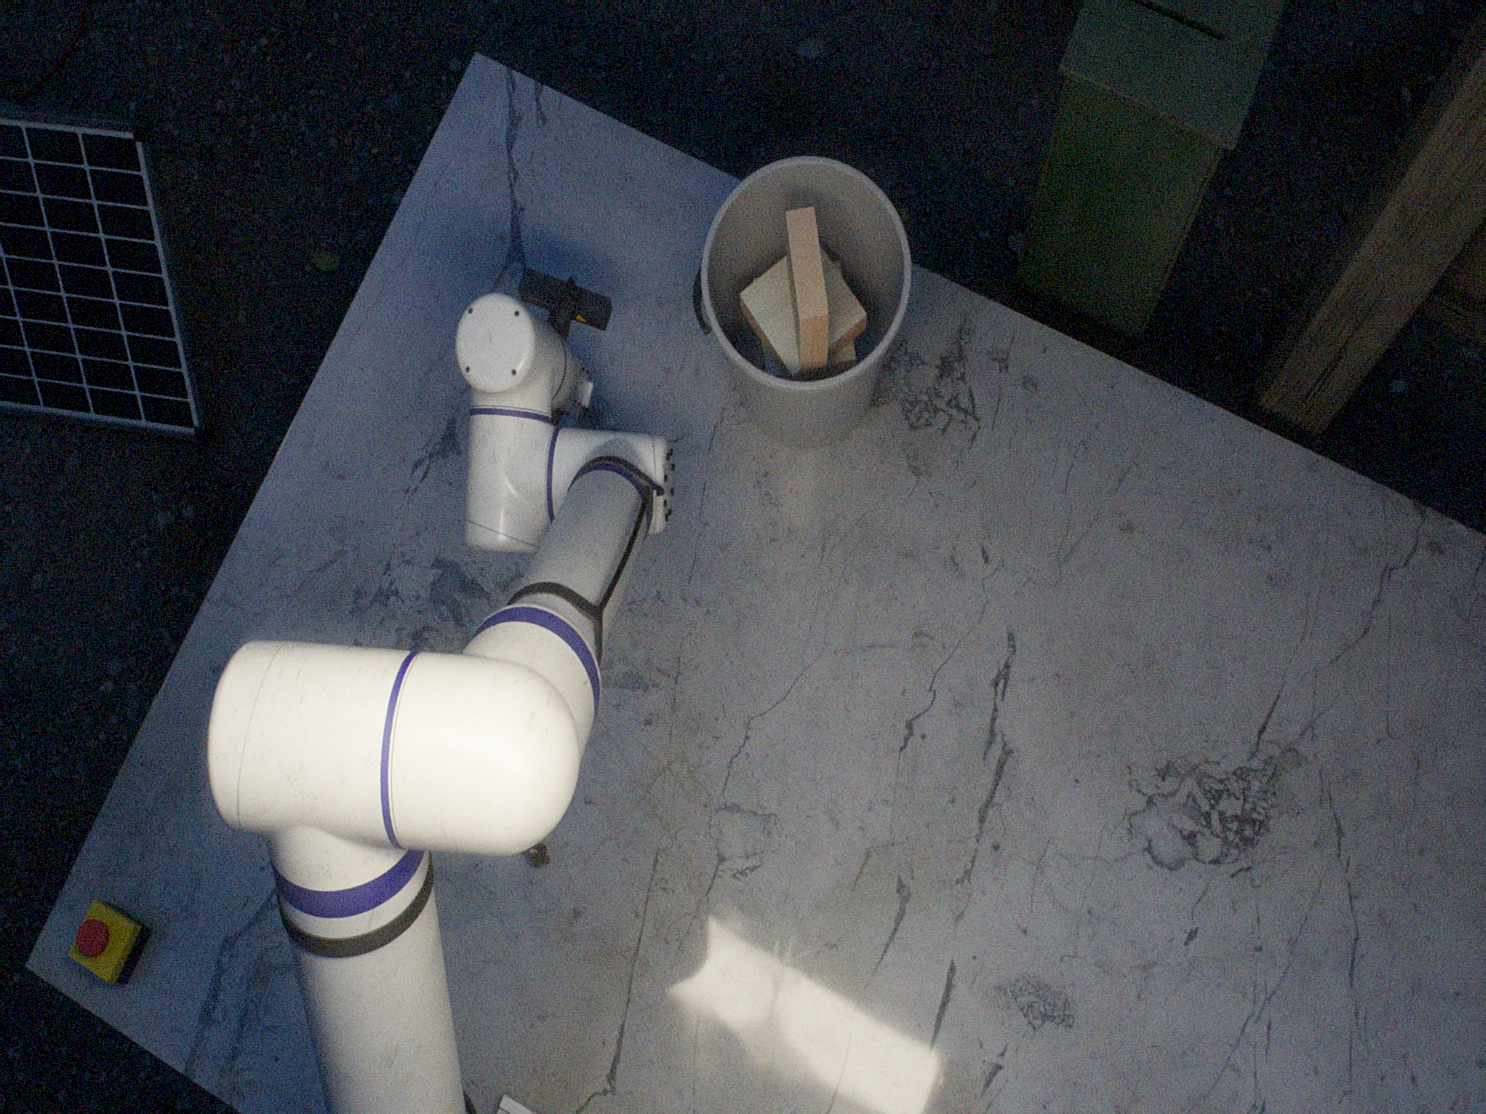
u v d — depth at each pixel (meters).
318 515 1.945
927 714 1.824
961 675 1.835
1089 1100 1.688
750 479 1.925
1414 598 1.829
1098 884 1.754
